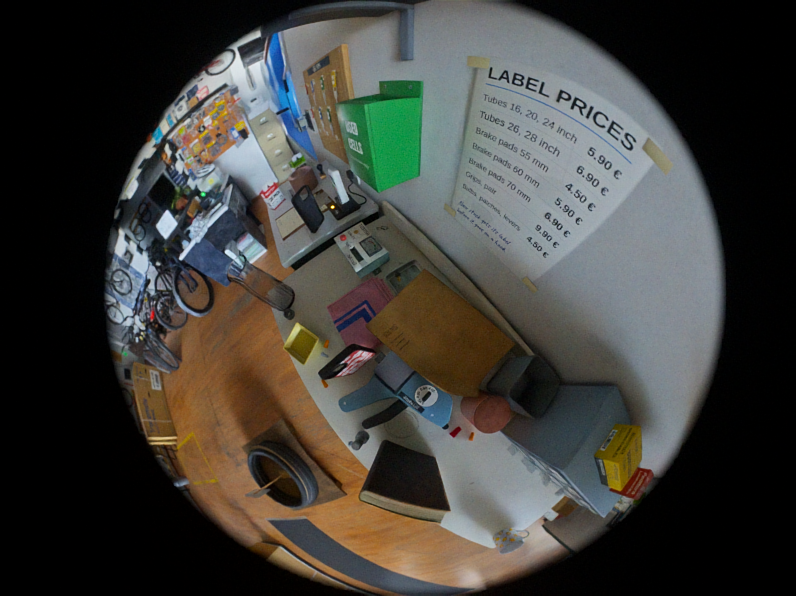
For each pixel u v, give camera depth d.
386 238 0.531
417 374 0.346
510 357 0.388
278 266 1.527
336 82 0.226
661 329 0.073
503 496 0.233
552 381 0.291
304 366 0.382
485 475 0.273
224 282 1.360
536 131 0.111
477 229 0.301
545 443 0.187
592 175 0.095
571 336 0.235
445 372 0.364
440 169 0.274
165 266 0.929
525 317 0.328
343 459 0.901
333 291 0.462
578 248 0.160
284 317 0.429
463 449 0.310
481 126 0.156
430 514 0.120
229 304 1.348
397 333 0.390
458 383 0.354
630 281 0.108
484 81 0.099
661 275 0.065
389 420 0.317
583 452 0.114
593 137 0.067
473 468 0.286
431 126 0.213
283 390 1.084
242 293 1.404
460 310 0.415
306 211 0.472
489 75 0.088
